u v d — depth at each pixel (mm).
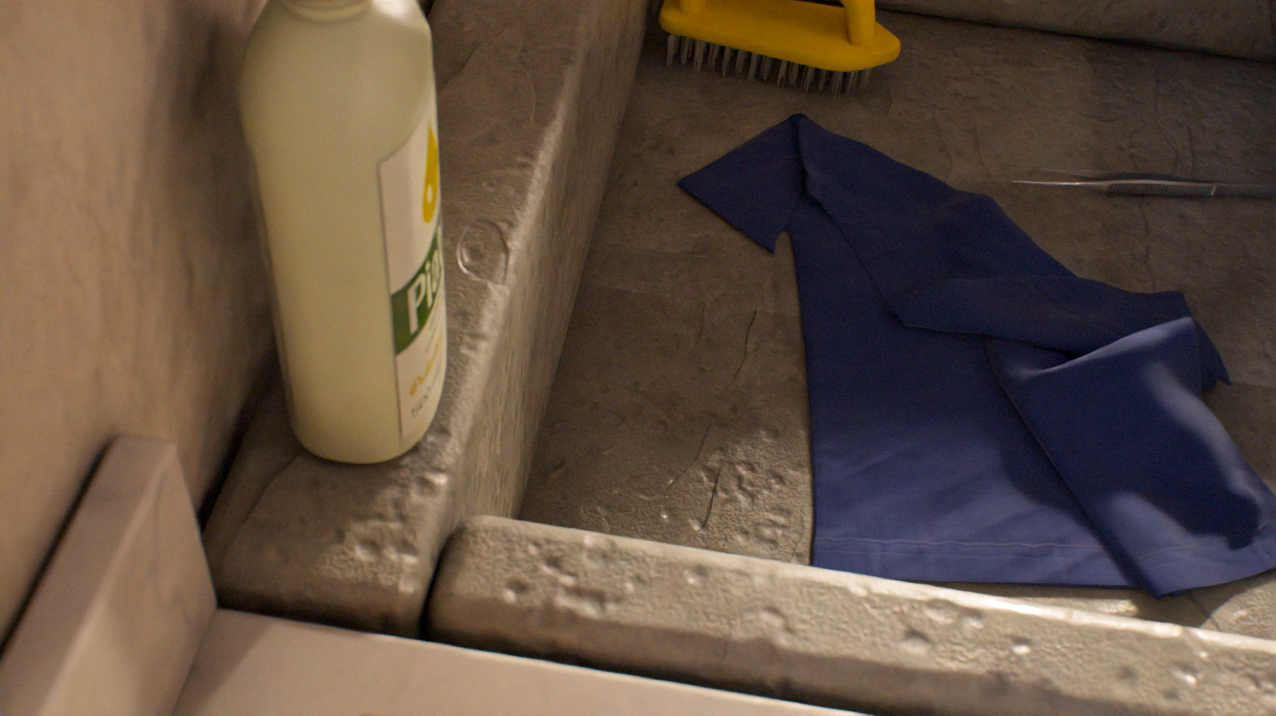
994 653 540
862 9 1006
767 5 1052
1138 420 826
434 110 512
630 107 1026
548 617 540
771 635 539
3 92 378
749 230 946
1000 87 1066
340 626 548
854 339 888
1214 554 796
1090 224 973
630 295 905
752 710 519
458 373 609
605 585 549
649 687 522
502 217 673
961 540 794
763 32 1030
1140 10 1081
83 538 442
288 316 519
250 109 462
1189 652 545
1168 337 844
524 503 797
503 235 665
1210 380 867
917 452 832
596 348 875
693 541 787
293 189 473
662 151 997
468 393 604
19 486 420
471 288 642
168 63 477
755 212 958
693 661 536
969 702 530
